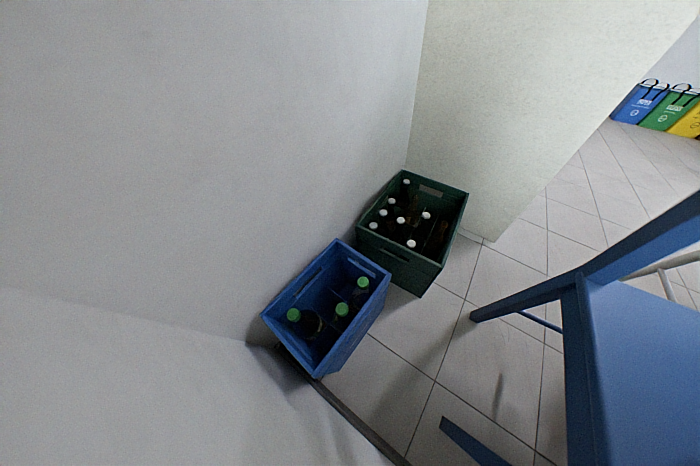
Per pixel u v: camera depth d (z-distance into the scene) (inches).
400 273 26.84
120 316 7.80
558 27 14.25
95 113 5.20
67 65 4.41
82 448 3.69
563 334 12.16
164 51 5.86
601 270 11.02
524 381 21.25
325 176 17.55
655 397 7.73
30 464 2.99
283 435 9.50
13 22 3.56
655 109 70.38
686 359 8.57
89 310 6.74
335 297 26.68
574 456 8.12
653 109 71.08
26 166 4.51
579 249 33.40
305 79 11.19
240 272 13.60
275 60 9.19
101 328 6.56
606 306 10.73
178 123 7.13
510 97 19.73
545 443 17.52
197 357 9.86
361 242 26.73
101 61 4.86
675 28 10.94
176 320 10.55
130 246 7.38
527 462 16.74
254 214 12.63
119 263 7.25
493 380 21.61
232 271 12.91
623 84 14.07
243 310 15.48
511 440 17.94
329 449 11.32
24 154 4.41
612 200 42.39
